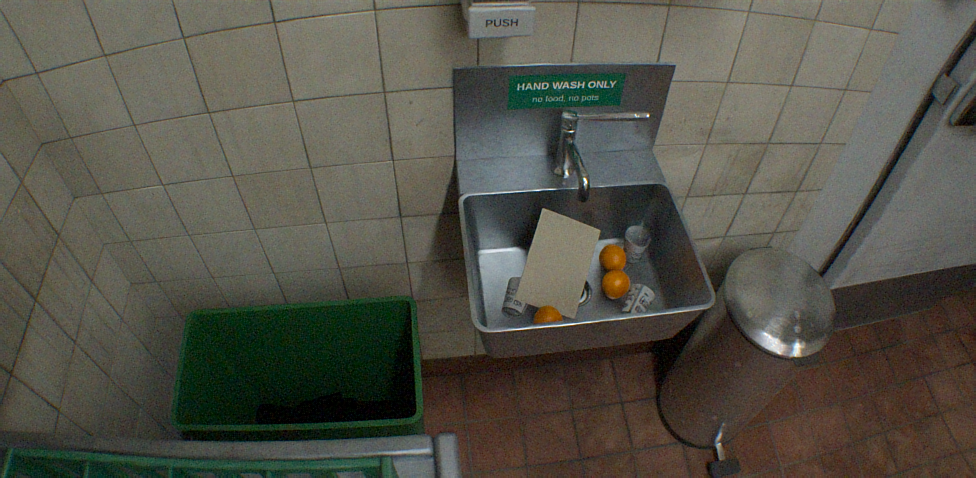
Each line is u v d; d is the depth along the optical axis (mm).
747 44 888
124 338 1158
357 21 802
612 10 828
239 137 941
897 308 1719
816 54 905
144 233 1095
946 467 1421
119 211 1034
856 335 1767
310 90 888
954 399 1571
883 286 1554
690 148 1079
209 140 936
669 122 1022
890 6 813
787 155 1117
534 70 901
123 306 1171
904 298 1663
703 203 1217
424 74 893
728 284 1197
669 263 996
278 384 1359
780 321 1111
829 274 1499
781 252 1238
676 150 1081
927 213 1261
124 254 1138
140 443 649
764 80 953
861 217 1337
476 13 710
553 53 885
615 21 844
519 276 1042
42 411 798
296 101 903
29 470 537
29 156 822
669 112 1002
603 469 1521
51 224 895
